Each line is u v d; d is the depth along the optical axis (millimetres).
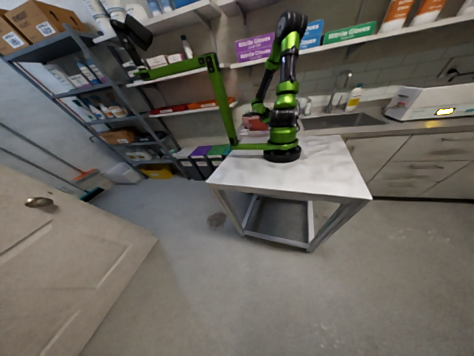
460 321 678
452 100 695
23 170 1456
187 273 1037
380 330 692
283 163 601
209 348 727
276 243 1118
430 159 859
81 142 1888
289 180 504
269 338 724
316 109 1215
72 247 751
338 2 766
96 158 2048
